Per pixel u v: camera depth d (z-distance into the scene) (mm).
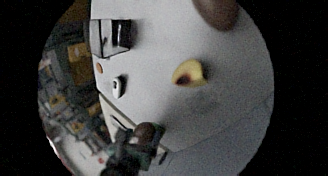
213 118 194
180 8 126
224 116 176
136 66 245
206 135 230
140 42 201
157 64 207
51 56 1442
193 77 140
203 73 133
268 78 97
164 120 296
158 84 235
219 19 76
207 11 77
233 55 120
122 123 608
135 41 207
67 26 1175
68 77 1450
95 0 199
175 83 167
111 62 299
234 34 104
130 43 217
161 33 167
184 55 166
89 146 4319
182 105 226
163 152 490
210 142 217
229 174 96
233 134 156
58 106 1394
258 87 113
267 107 103
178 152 361
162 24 156
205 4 72
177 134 298
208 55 143
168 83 217
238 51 112
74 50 1231
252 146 94
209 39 129
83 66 2023
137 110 357
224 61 132
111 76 342
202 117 210
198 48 146
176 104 235
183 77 159
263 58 92
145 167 133
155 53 196
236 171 89
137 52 220
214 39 125
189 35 143
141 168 135
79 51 1324
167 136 338
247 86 125
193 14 122
